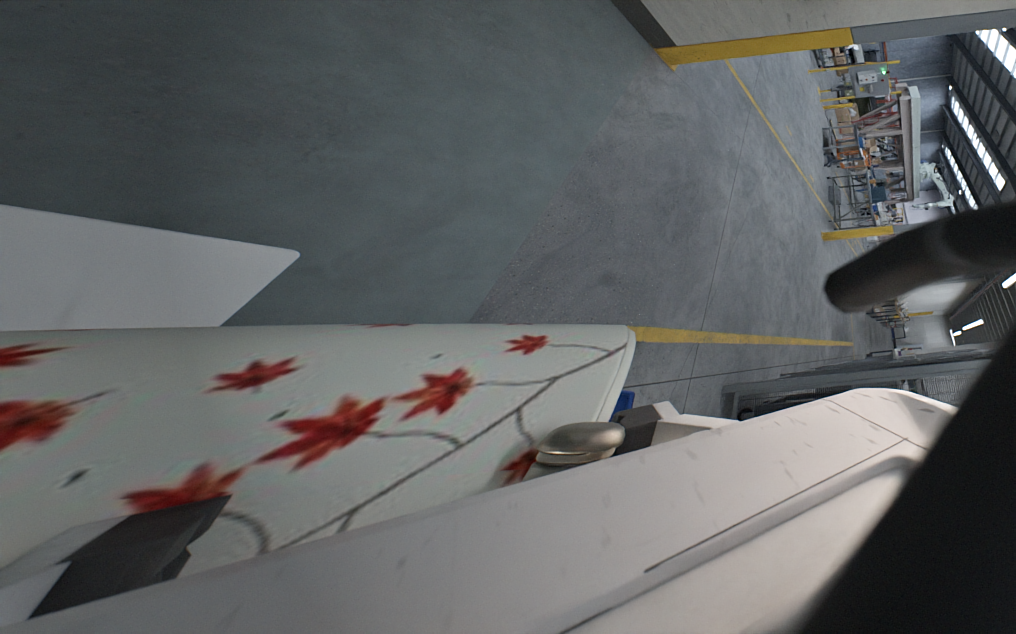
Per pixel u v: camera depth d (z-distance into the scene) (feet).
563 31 4.824
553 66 4.568
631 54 6.149
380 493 0.249
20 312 0.665
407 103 3.065
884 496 0.215
